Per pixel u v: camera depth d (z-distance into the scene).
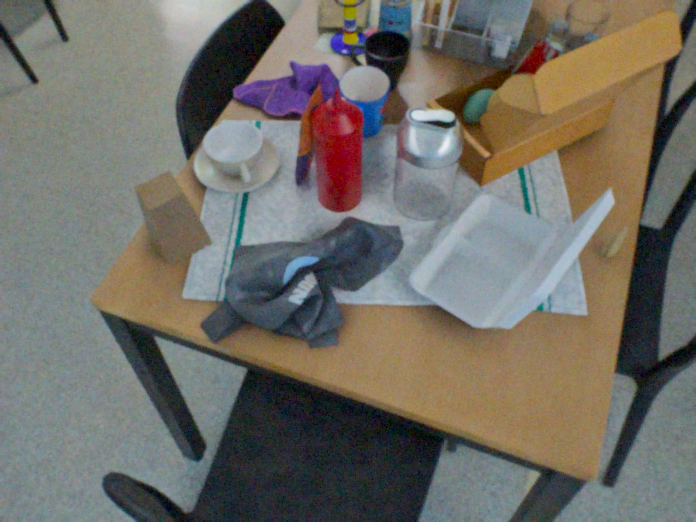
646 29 1.016
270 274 1.003
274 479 1.179
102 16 2.777
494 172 1.182
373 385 0.975
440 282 1.073
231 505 1.152
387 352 1.007
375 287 1.071
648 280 1.413
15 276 2.002
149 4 2.823
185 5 2.815
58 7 2.820
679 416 1.712
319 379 0.982
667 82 1.787
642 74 1.081
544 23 1.485
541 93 0.961
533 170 1.217
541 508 1.056
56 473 1.648
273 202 1.181
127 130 2.369
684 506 1.580
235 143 1.231
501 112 1.066
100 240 2.078
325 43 1.454
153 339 1.221
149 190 1.043
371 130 1.249
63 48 2.654
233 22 1.426
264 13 1.494
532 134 1.115
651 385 1.256
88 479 1.639
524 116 1.019
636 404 1.322
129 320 1.101
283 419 1.246
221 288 1.074
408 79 1.379
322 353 1.007
